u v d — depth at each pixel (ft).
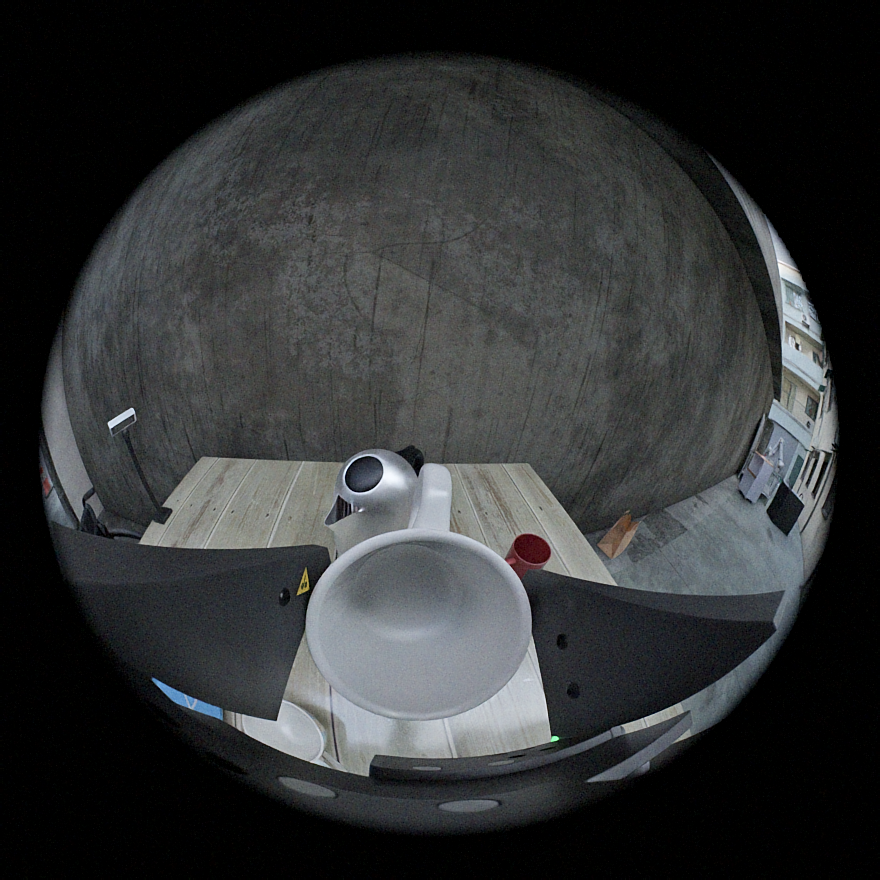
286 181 1.117
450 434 3.034
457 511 2.079
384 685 0.222
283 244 1.562
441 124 0.972
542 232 1.914
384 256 1.890
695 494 7.045
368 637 0.361
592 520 4.912
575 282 2.269
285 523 1.642
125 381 1.442
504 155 1.302
